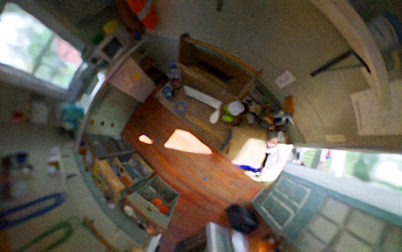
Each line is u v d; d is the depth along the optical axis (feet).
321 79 0.362
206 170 4.301
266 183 1.551
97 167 1.494
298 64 0.508
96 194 1.247
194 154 4.346
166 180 4.231
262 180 1.570
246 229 2.676
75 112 1.019
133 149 4.293
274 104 1.469
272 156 1.606
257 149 1.597
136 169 3.153
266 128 1.643
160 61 3.167
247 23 0.502
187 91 1.502
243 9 0.347
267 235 3.734
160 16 0.778
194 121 1.555
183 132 4.405
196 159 4.331
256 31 0.542
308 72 0.463
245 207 4.145
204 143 4.384
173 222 4.000
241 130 1.615
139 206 1.759
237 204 4.107
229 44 1.003
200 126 1.562
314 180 1.605
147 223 1.554
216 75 1.634
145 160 4.251
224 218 4.080
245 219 2.801
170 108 1.642
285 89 0.984
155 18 0.773
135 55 1.943
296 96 0.881
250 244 3.757
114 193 1.470
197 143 4.380
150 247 1.096
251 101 1.390
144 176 3.114
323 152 1.865
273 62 0.787
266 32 0.474
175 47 1.770
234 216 3.384
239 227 2.691
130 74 2.378
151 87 4.074
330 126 0.525
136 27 0.925
